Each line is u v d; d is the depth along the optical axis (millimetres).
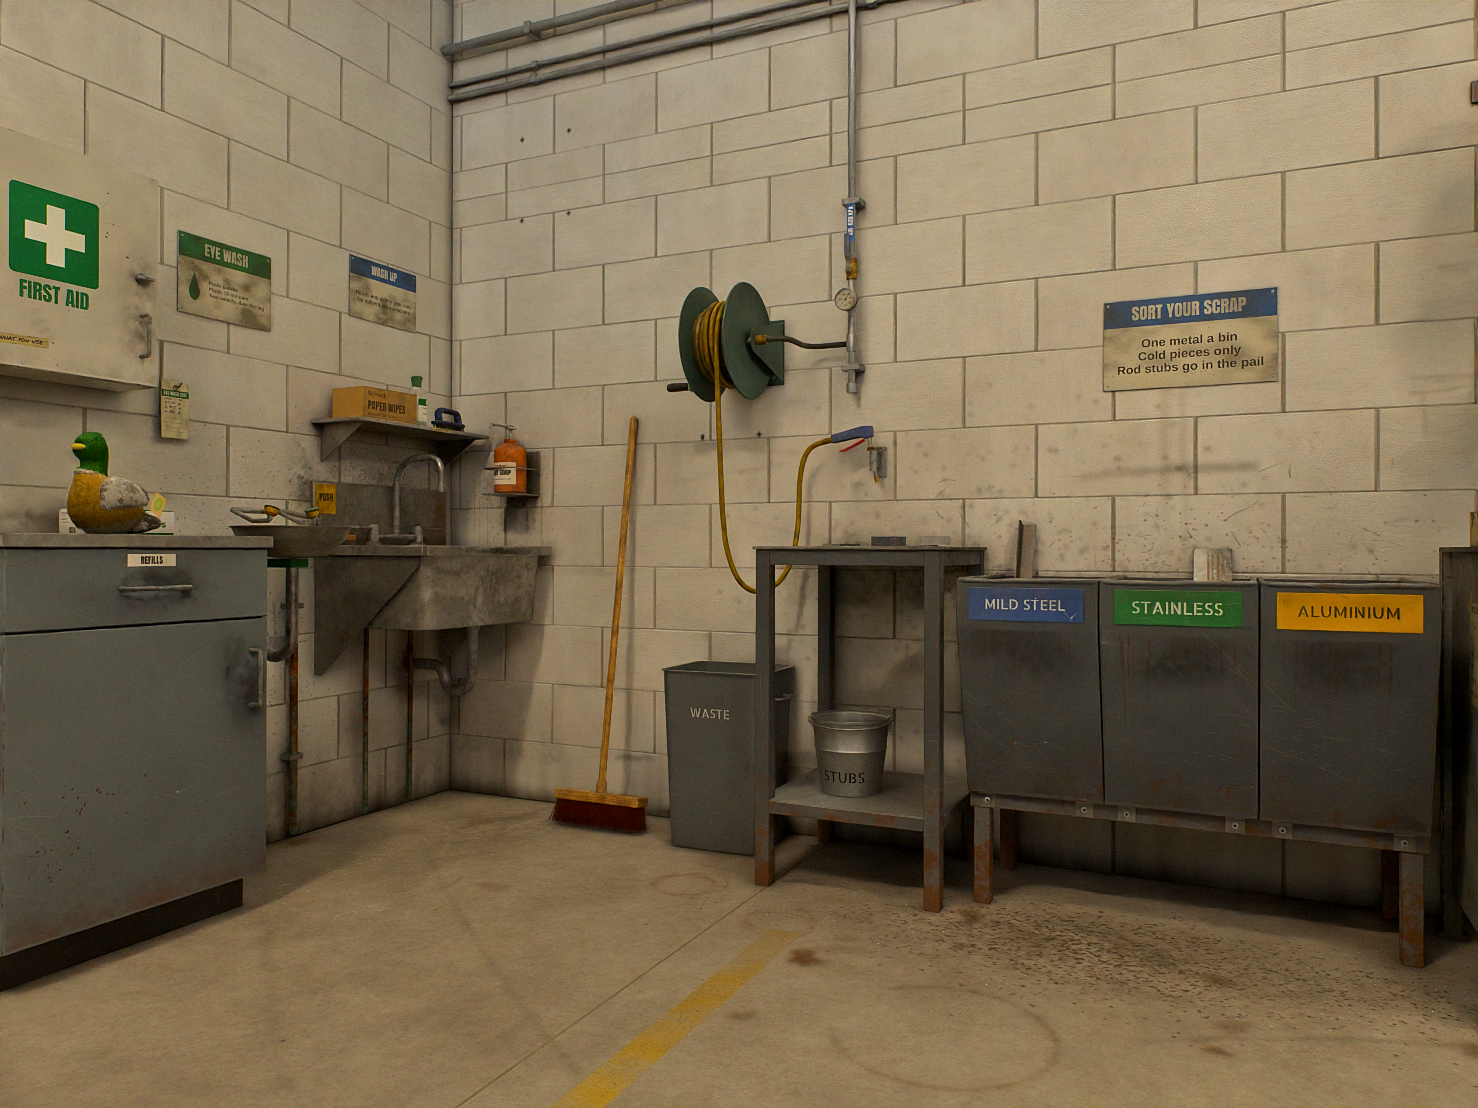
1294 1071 1744
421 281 3651
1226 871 2682
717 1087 1688
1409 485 2517
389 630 3512
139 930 2302
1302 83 2620
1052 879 2760
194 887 2346
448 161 3775
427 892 2644
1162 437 2754
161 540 2266
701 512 3341
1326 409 2593
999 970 2161
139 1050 1808
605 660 3493
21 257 2306
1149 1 2775
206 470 2889
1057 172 2875
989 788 2541
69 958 2164
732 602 3292
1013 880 2751
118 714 2187
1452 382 2480
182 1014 1948
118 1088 1680
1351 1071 1744
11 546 1989
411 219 3606
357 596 3146
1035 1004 1999
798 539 3109
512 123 3674
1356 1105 1637
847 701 3125
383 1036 1862
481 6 3735
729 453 3300
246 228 3006
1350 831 2234
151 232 2583
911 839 3039
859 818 2590
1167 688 2297
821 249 3171
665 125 3408
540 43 3624
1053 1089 1684
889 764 3069
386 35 3501
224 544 2406
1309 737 2202
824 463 3163
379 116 3471
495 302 3700
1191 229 2727
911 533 3044
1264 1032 1885
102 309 2471
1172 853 2737
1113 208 2815
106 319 2480
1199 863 2709
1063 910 2522
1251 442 2664
